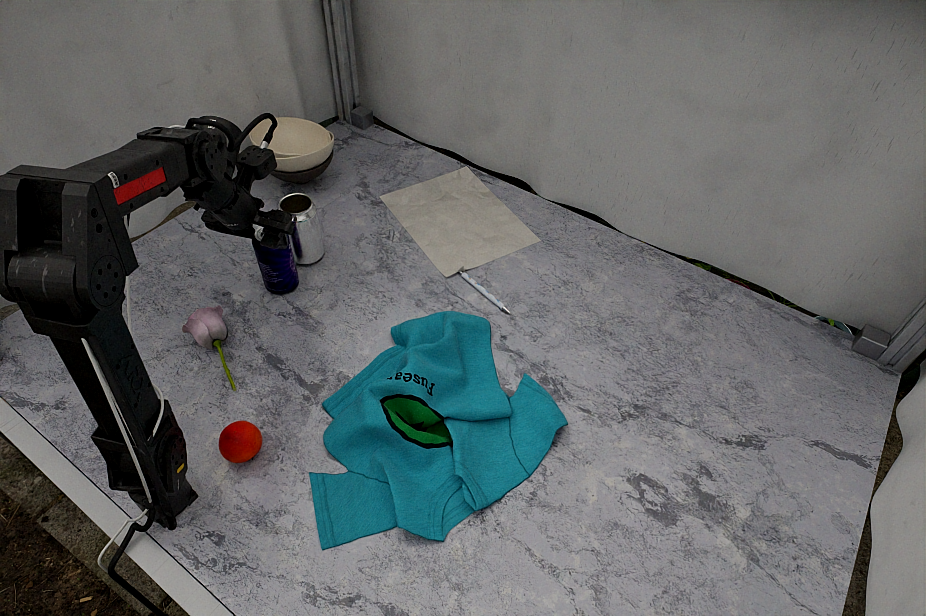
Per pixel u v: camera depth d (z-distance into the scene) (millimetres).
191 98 1093
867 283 980
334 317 1017
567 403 918
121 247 573
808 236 1000
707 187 1040
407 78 1288
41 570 1493
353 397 907
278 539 764
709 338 1017
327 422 880
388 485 808
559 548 770
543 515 798
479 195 1257
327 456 844
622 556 766
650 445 875
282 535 767
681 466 854
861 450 883
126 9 936
